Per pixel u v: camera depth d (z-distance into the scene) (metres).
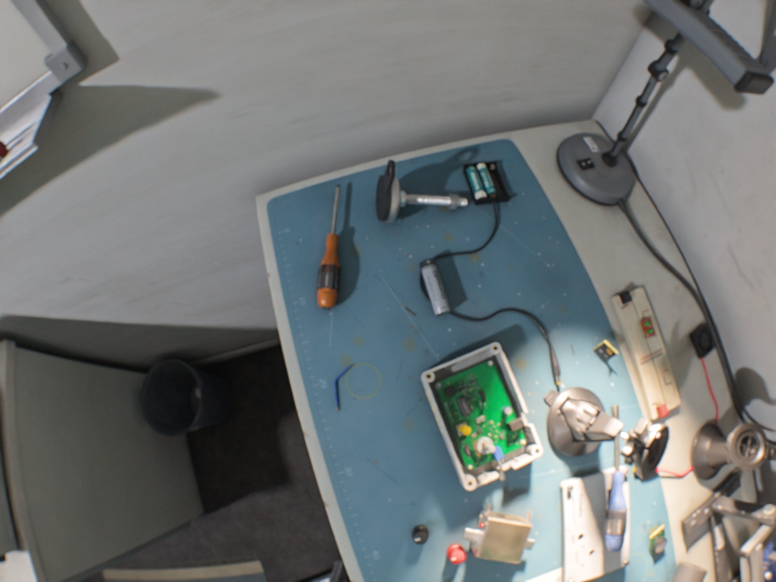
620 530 0.243
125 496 0.704
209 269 0.610
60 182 0.288
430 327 0.366
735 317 0.316
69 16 0.148
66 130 0.239
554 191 0.424
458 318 0.368
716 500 0.253
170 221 0.443
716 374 0.323
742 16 0.165
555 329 0.359
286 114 0.350
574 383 0.337
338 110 0.370
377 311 0.375
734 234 0.295
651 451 0.230
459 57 0.336
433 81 0.364
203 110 0.302
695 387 0.322
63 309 0.525
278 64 0.286
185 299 0.689
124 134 0.282
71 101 0.216
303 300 0.382
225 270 0.635
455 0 0.263
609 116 0.457
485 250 0.395
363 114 0.387
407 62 0.329
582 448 0.299
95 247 0.418
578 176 0.407
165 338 0.863
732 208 0.288
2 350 0.476
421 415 0.335
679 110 0.320
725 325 0.336
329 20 0.257
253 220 0.519
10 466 0.390
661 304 0.363
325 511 1.044
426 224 0.409
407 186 0.429
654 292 0.369
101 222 0.380
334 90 0.340
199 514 1.003
